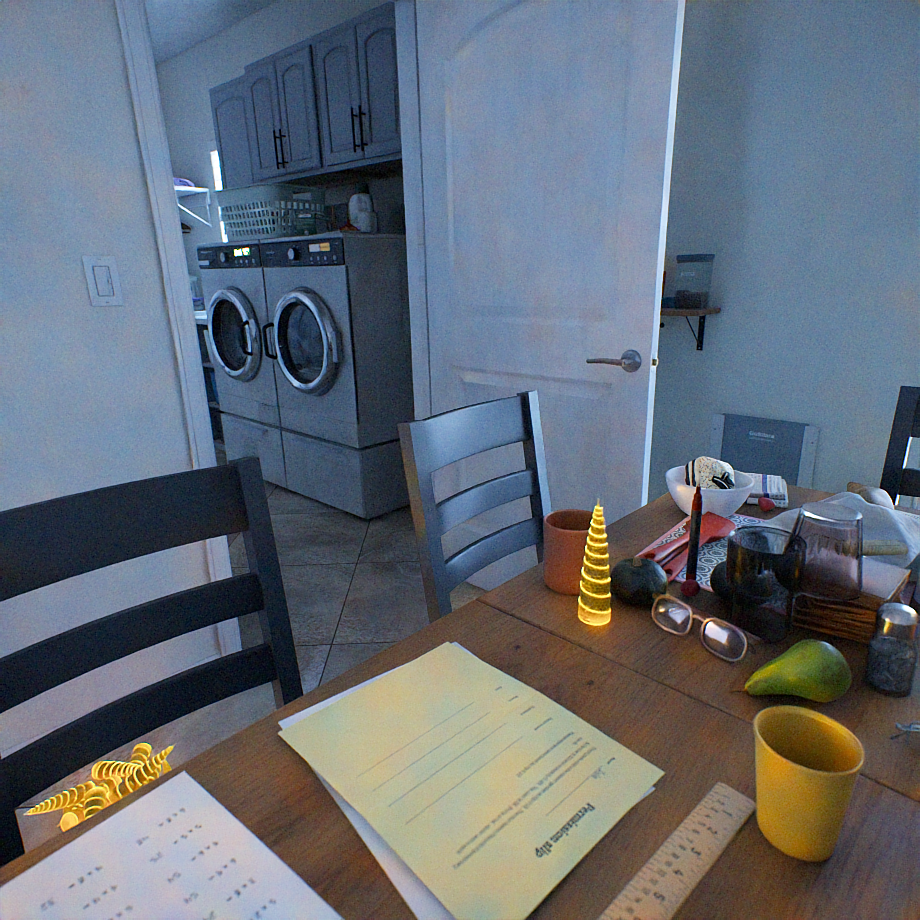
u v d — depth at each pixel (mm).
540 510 1395
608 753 569
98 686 1702
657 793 531
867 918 434
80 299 1507
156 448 1692
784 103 2214
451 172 2087
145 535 836
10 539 735
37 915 448
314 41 3209
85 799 1408
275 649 937
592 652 727
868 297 2167
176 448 1730
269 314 3283
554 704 628
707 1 2311
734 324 2479
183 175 5208
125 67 1495
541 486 1385
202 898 453
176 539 860
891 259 2104
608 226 1746
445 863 465
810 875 462
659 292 1704
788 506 1146
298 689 965
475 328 2155
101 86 1468
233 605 908
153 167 1555
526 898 442
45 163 1418
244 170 3999
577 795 525
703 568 911
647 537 1026
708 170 2424
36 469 1506
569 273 1860
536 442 1368
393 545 2861
